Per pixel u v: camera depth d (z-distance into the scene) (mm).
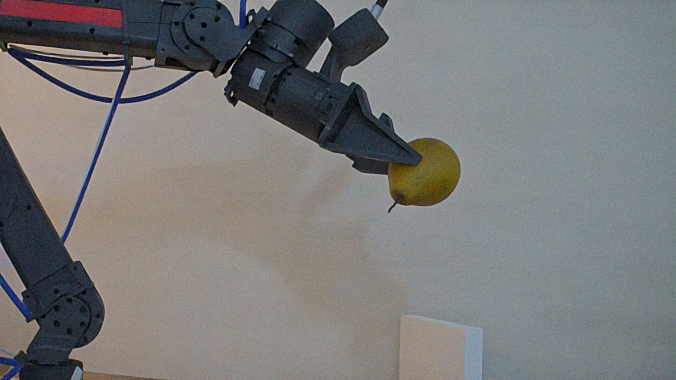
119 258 1125
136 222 1122
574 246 967
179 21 782
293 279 1056
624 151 961
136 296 1113
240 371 1064
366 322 1026
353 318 1031
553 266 972
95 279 1132
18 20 751
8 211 735
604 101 972
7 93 1202
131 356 1108
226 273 1081
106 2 771
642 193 951
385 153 739
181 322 1092
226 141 1097
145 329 1105
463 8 1028
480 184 1004
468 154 1011
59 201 1159
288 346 1050
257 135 1086
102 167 1144
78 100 1165
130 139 1136
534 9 1004
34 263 738
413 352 929
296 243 1059
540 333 969
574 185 974
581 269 963
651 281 938
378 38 801
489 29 1017
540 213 982
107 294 1125
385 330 1019
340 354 1031
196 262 1094
